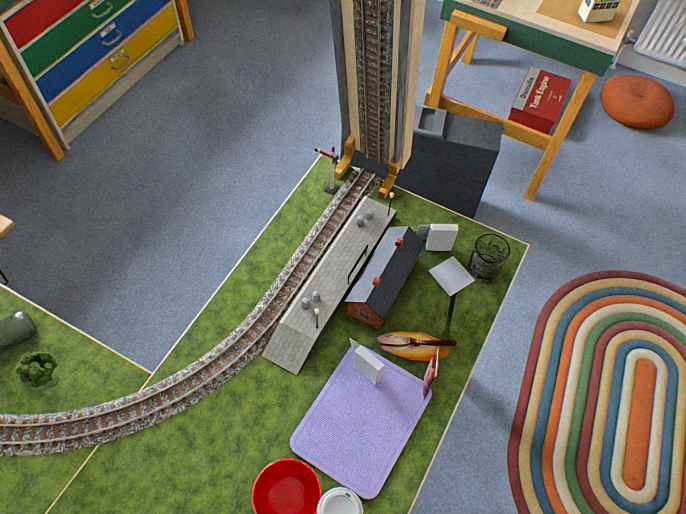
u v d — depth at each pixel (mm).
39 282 2334
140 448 1182
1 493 1128
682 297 2395
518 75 3101
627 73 3140
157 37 2919
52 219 2499
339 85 1311
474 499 1953
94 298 2304
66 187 2594
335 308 1336
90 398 1233
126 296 2314
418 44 1165
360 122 1452
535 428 2087
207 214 2542
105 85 2740
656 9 2804
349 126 1493
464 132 2208
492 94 3015
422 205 1541
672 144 2868
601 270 2459
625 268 2469
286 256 1440
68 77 2521
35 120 2449
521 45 2062
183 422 1213
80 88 2609
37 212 2516
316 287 1361
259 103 2919
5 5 2084
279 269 1420
